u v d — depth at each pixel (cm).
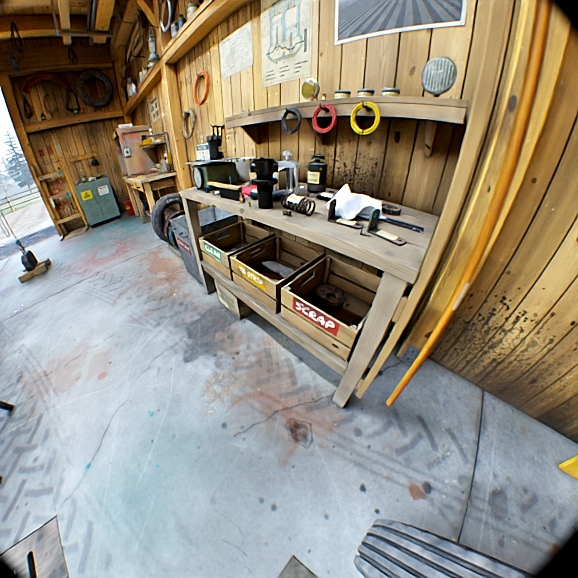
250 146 147.2
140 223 338.5
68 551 36.1
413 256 48.1
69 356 111.6
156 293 171.8
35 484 50.3
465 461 64.0
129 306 157.2
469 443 69.7
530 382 67.8
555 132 36.0
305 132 110.6
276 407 96.3
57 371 100.8
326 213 74.5
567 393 53.5
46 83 205.8
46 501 46.9
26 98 193.5
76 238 306.2
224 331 138.1
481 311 80.1
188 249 163.1
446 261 81.2
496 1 12.4
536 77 14.9
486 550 35.6
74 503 50.2
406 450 73.9
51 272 208.0
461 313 88.5
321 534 52.4
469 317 85.9
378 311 56.1
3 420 67.1
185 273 197.5
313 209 71.9
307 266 108.6
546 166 42.3
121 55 234.5
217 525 54.7
